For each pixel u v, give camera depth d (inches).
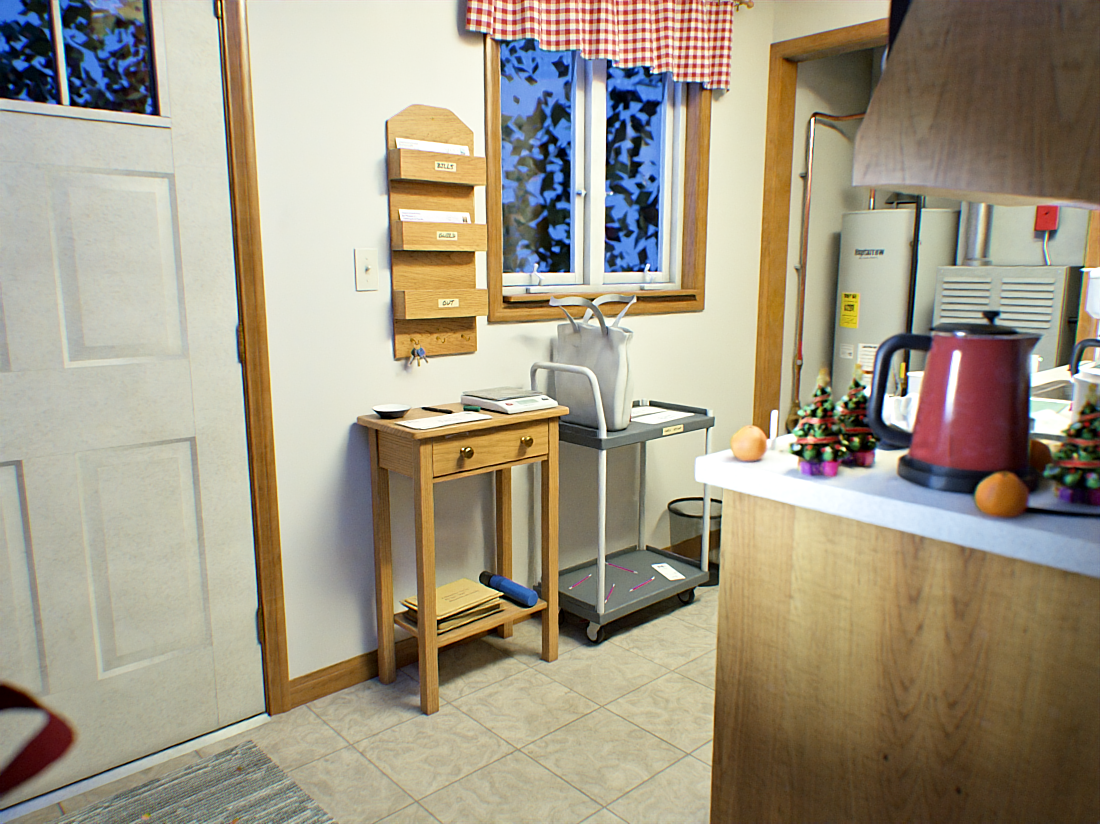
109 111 69.98
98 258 71.19
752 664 50.84
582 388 102.68
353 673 94.00
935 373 44.43
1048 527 37.82
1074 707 37.56
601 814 72.22
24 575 70.87
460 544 102.59
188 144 74.79
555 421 94.72
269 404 82.68
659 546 129.91
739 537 50.39
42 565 71.42
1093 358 103.76
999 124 36.90
